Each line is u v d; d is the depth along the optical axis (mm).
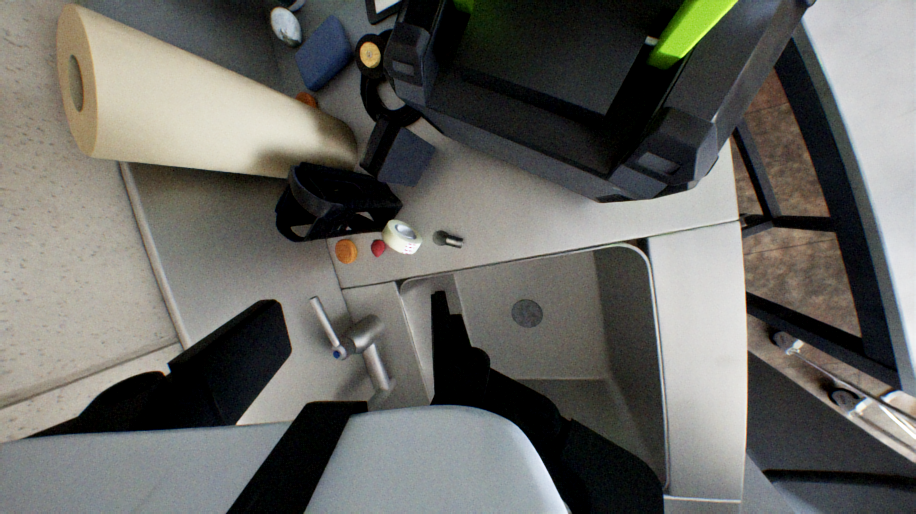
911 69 162
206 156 181
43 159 151
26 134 145
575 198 243
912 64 161
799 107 220
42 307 141
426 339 392
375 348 359
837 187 214
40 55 154
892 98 170
